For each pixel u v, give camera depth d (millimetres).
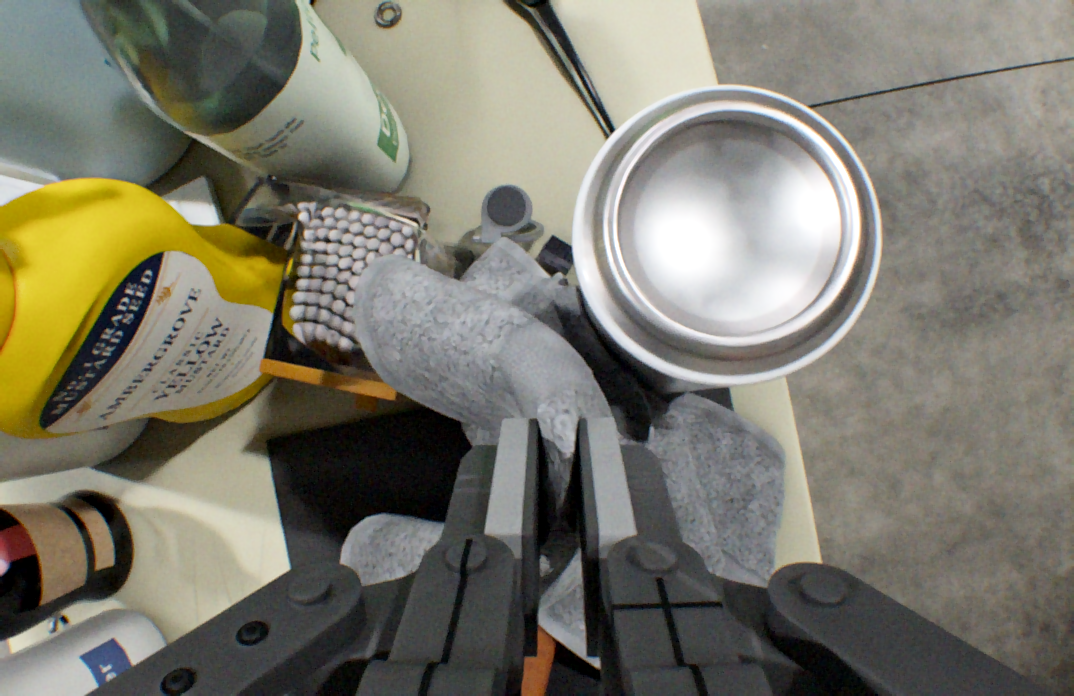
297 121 205
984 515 1229
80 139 270
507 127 307
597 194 137
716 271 138
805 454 1287
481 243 307
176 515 328
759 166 136
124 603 331
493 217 277
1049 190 1223
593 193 138
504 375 128
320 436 314
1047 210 1223
